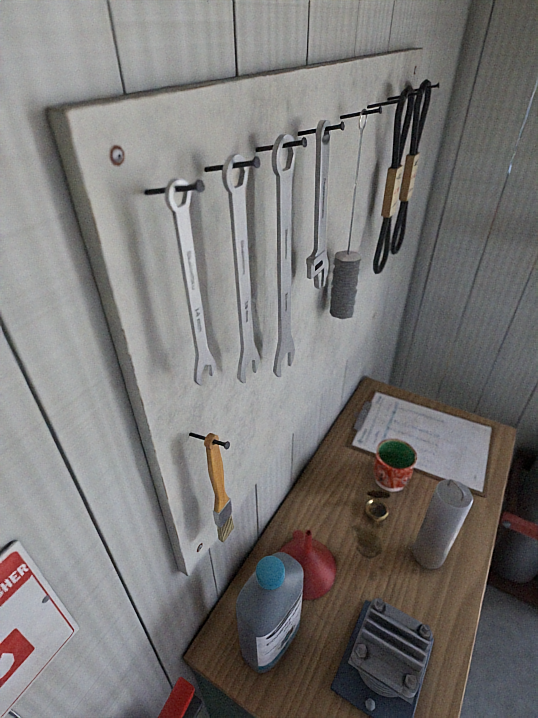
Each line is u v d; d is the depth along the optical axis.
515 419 1.503
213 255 0.406
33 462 0.326
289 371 0.673
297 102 0.449
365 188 0.710
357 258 0.639
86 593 0.434
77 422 0.350
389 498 0.931
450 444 1.043
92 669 0.489
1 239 0.254
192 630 0.716
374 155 0.697
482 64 1.037
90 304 0.324
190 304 0.344
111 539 0.441
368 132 0.644
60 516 0.368
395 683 0.595
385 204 0.740
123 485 0.430
